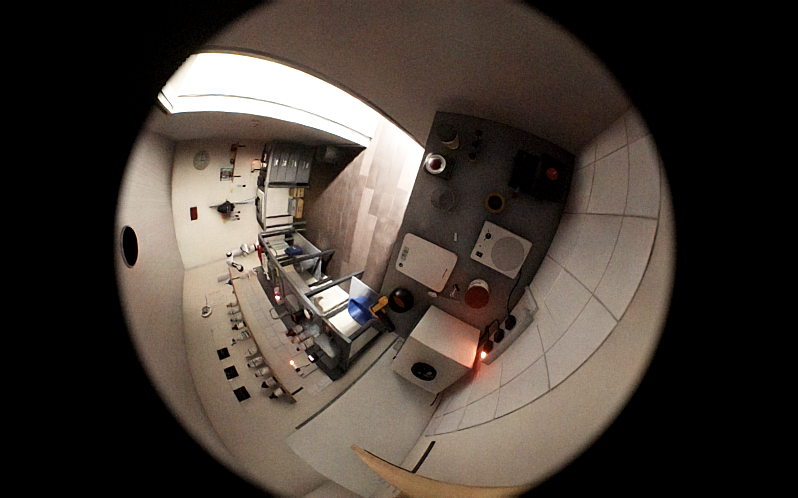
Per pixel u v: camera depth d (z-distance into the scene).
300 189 2.412
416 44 0.155
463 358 0.406
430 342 0.453
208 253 1.479
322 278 2.454
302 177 2.172
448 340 0.473
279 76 0.477
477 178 0.461
